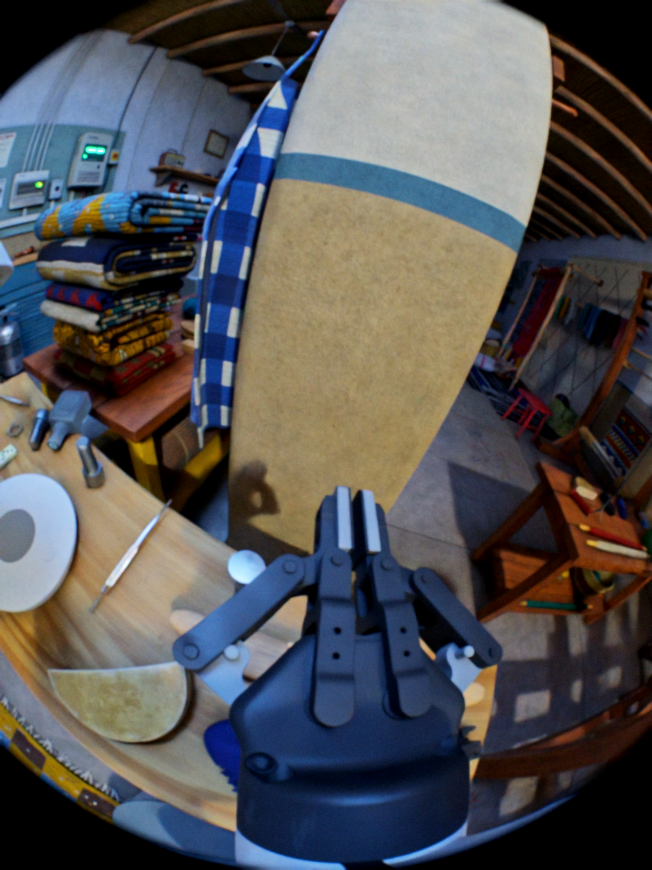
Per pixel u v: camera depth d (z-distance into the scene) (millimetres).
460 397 2393
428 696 54
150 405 495
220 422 553
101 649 142
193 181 2230
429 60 100
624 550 429
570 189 1598
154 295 492
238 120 2087
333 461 401
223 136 2088
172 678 135
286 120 253
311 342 321
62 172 838
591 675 422
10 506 183
